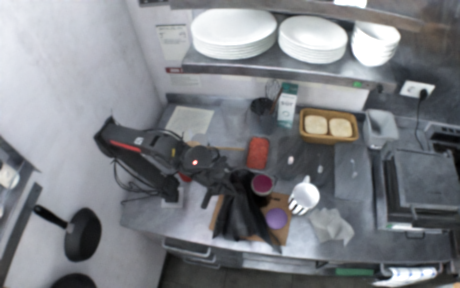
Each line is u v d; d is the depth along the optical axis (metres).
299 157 0.981
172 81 1.233
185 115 1.282
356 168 0.944
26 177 0.488
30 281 0.539
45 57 0.569
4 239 0.468
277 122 1.177
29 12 0.477
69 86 0.687
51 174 0.648
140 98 1.149
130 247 1.157
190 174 0.674
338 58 0.694
